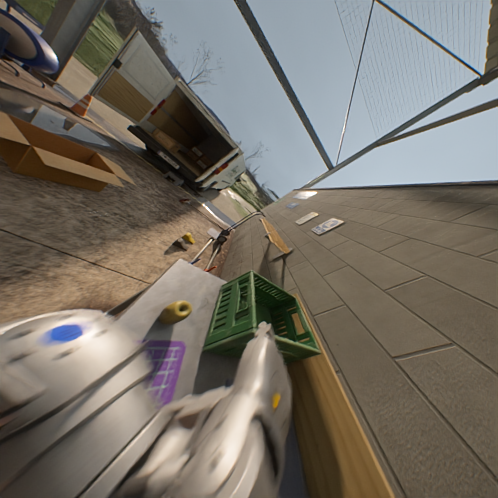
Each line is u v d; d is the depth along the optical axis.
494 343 0.381
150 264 1.238
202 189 4.065
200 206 3.351
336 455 0.341
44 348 0.088
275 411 0.112
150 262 1.252
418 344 0.454
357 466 0.316
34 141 1.122
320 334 0.635
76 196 1.200
